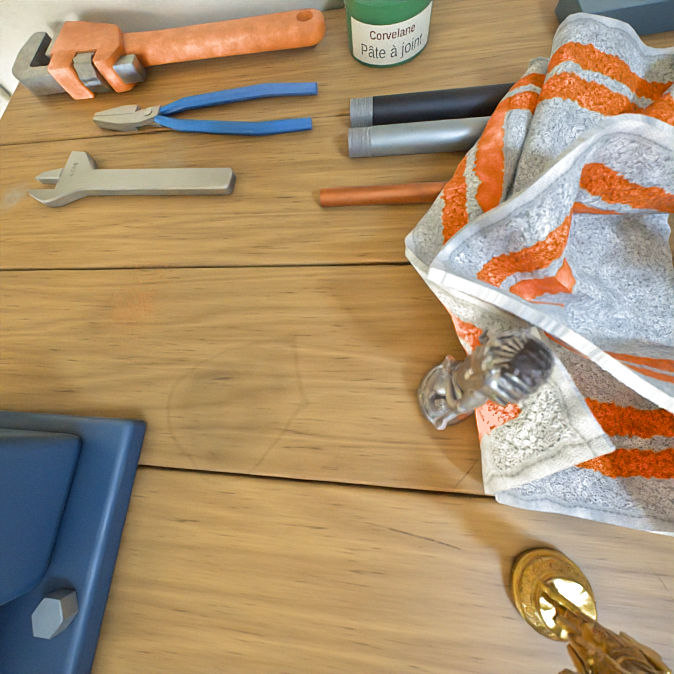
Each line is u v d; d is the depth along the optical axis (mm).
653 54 194
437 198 194
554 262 137
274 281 222
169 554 178
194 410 202
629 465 149
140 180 258
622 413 160
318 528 172
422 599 156
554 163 120
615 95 183
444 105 229
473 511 164
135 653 166
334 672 152
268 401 197
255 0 304
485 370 90
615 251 184
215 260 235
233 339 213
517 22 266
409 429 181
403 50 259
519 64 251
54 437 169
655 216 188
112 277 243
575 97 180
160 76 311
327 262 222
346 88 270
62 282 249
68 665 154
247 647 160
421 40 261
